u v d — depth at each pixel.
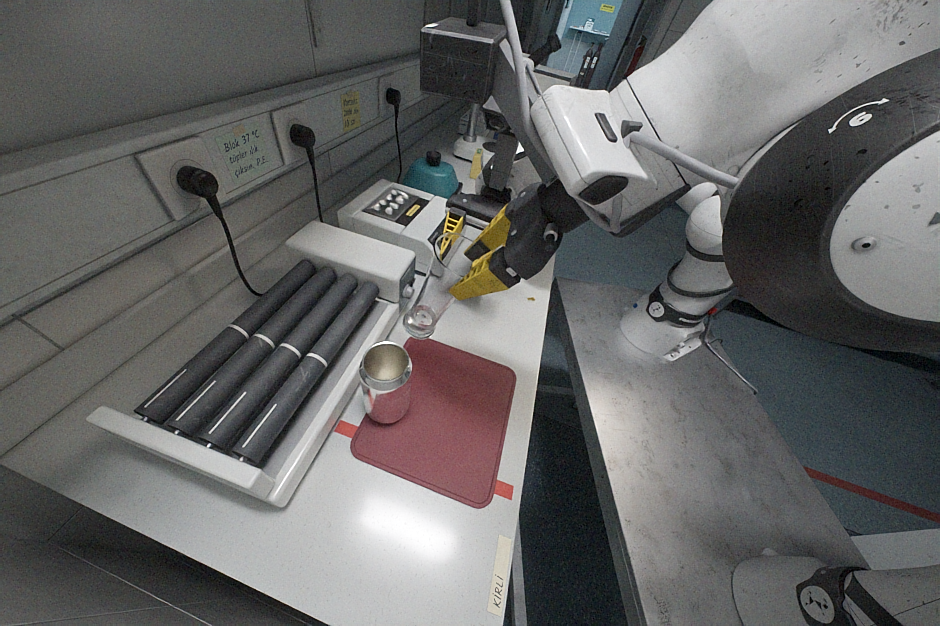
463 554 0.347
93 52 0.322
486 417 0.459
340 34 0.644
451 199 0.452
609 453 0.577
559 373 1.643
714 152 0.177
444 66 0.185
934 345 0.103
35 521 0.411
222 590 0.580
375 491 0.376
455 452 0.419
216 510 0.341
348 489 0.373
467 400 0.474
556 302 0.897
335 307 0.455
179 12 0.379
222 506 0.344
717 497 0.551
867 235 0.094
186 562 0.665
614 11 6.779
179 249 0.473
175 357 0.454
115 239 0.354
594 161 0.164
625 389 0.682
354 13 0.663
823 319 0.114
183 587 0.499
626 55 4.756
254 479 0.283
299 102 0.541
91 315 0.395
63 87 0.311
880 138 0.090
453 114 1.480
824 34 0.133
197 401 0.328
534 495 1.222
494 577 0.337
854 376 1.967
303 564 0.322
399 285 0.494
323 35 0.595
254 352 0.380
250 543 0.327
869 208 0.092
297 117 0.536
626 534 0.491
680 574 0.465
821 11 0.130
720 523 0.522
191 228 0.480
